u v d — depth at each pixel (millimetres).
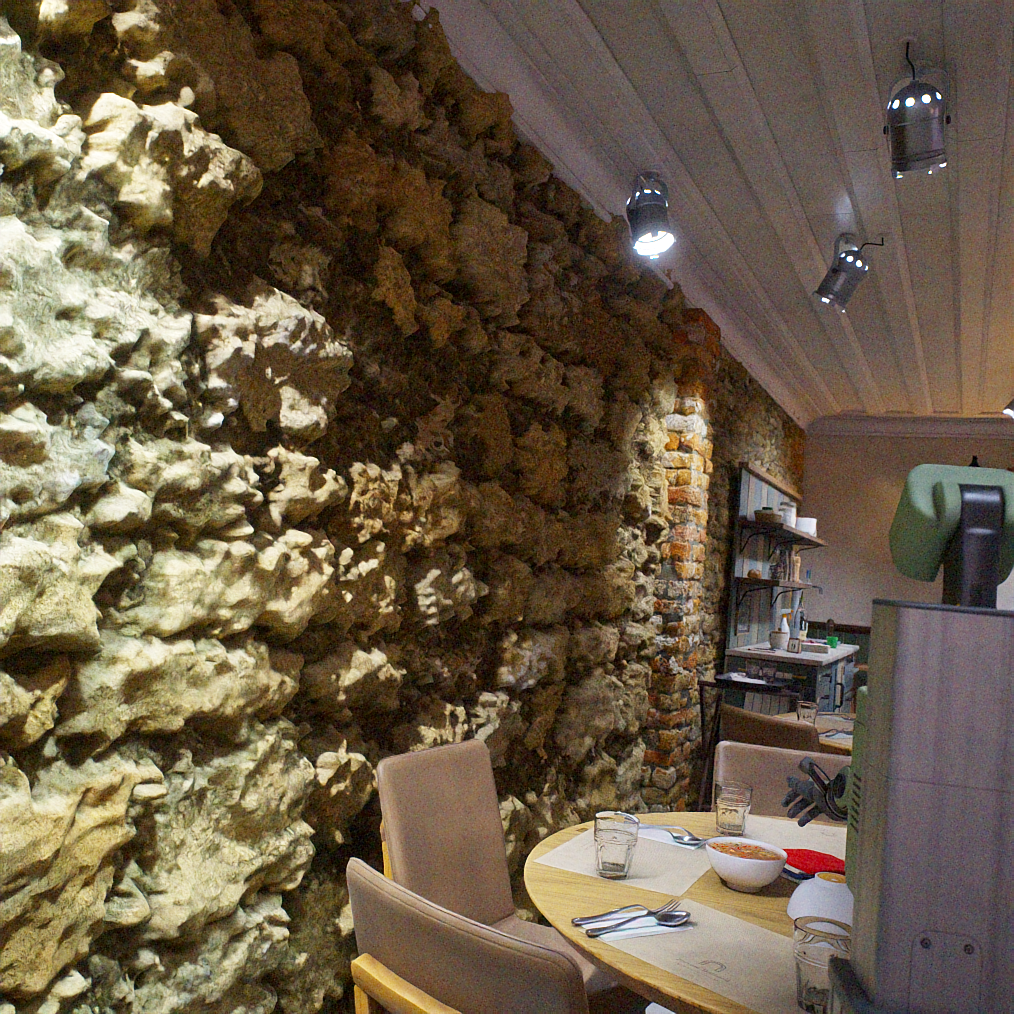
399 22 2243
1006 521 934
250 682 1912
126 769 1651
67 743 1613
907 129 2580
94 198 1553
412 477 2474
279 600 1966
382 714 2446
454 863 2160
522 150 2949
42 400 1511
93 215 1536
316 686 2168
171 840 1785
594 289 3623
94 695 1601
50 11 1414
